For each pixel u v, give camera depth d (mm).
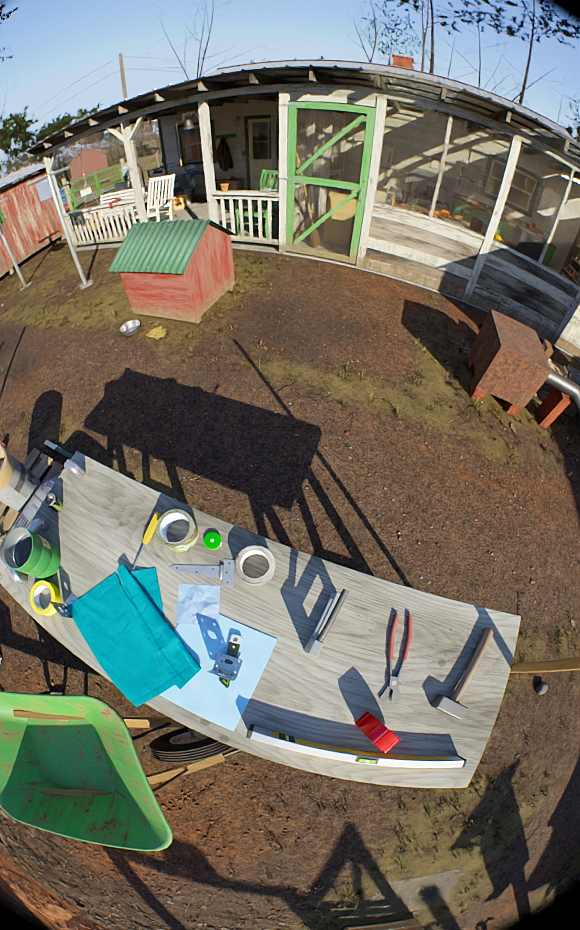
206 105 1945
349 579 776
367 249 3060
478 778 750
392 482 1769
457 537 1567
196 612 728
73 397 2187
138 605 721
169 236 2103
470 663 600
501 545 1515
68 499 898
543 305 2455
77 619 688
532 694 981
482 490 1720
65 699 643
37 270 4160
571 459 1823
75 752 681
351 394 2143
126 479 941
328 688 620
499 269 2463
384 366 2308
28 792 427
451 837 515
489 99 878
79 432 1996
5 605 1302
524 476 1762
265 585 772
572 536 1483
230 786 882
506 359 1725
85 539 828
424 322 2691
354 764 493
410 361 2353
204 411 2067
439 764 427
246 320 2636
